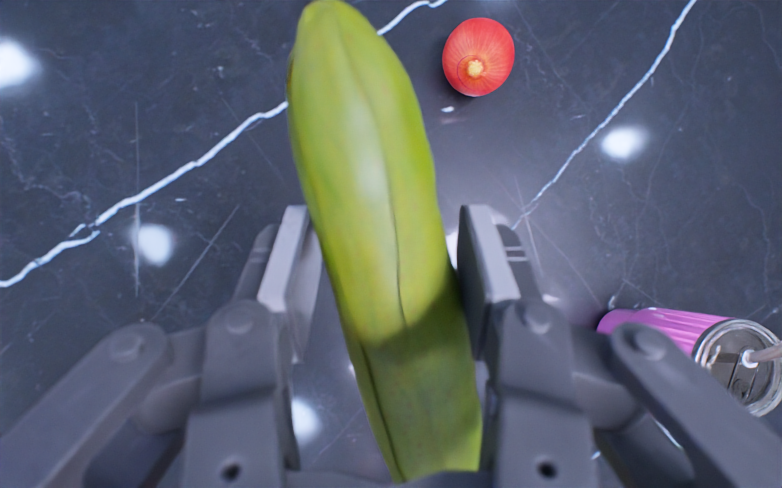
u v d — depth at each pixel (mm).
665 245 471
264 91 436
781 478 57
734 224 480
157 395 75
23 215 410
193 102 429
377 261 98
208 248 425
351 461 432
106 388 68
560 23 468
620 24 475
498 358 77
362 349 108
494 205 454
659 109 476
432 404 110
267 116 435
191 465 54
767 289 481
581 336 83
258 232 431
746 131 485
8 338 406
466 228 108
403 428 112
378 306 101
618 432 83
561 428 58
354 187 93
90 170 417
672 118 477
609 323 439
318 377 432
